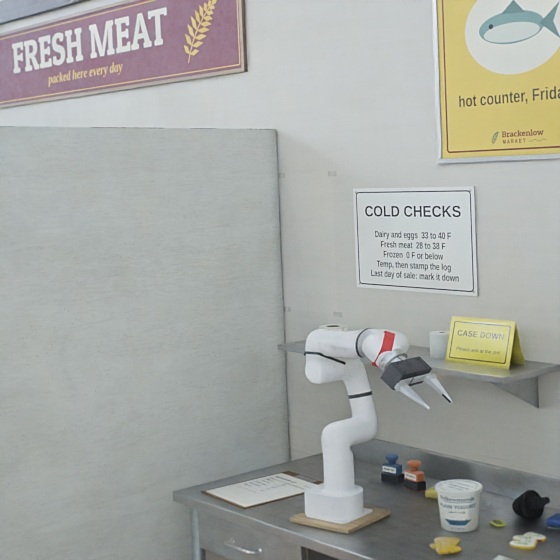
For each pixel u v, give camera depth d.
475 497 2.762
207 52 3.964
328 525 2.811
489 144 3.037
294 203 3.680
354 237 3.473
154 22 4.203
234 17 3.833
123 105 4.430
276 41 3.693
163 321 3.417
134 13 4.302
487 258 3.076
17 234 3.082
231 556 3.031
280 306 3.739
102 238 3.267
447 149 3.153
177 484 3.461
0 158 3.045
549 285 2.924
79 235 3.215
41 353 3.137
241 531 2.988
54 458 3.169
